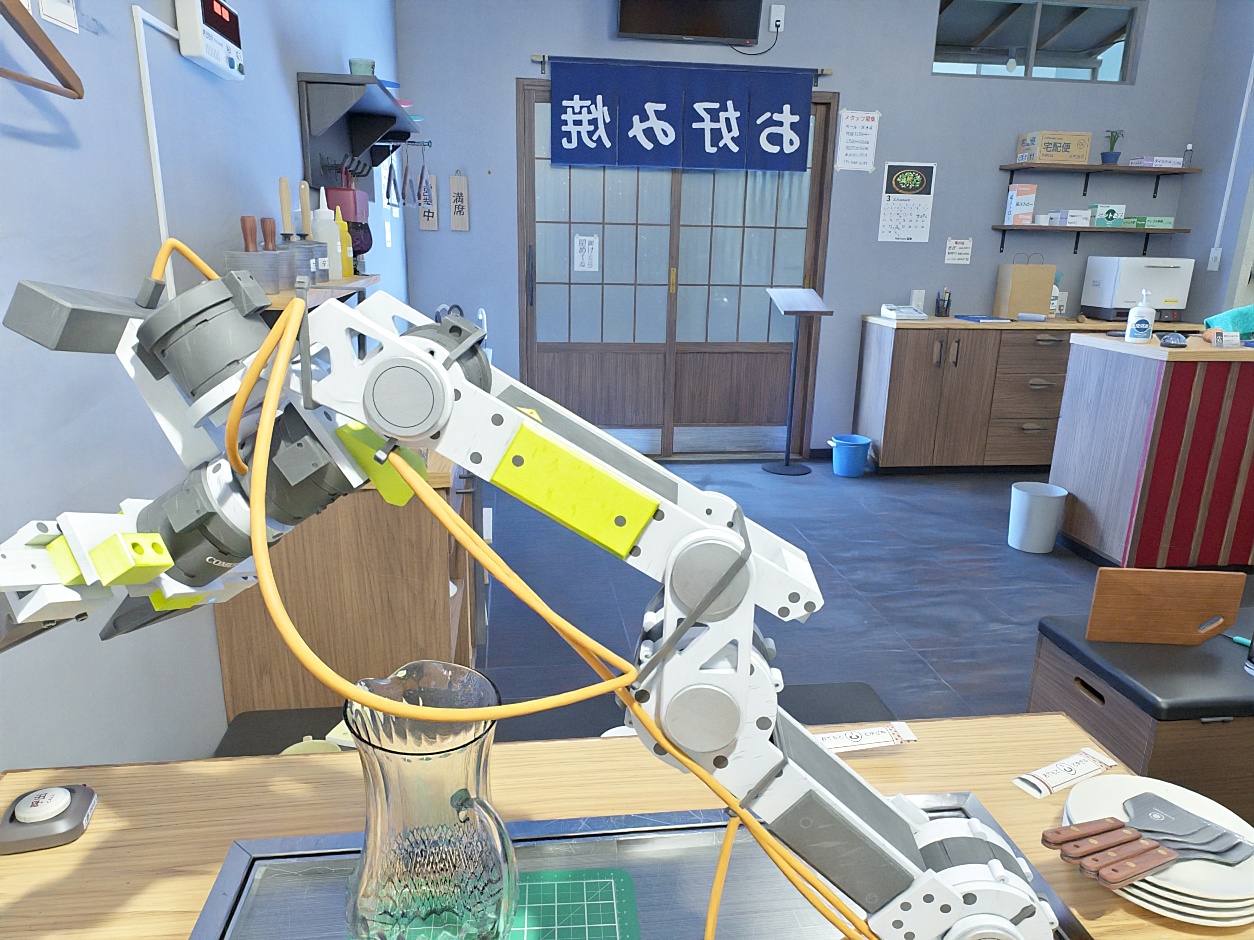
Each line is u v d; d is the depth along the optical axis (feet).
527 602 1.472
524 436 1.423
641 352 15.666
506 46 13.883
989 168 15.445
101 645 3.643
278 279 4.758
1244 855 2.377
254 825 2.628
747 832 2.653
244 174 5.707
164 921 2.256
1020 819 2.729
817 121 15.087
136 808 2.693
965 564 11.209
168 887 2.373
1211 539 10.716
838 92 14.802
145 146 4.160
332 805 2.727
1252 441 10.366
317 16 7.977
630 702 1.536
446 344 1.464
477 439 1.447
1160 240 16.244
